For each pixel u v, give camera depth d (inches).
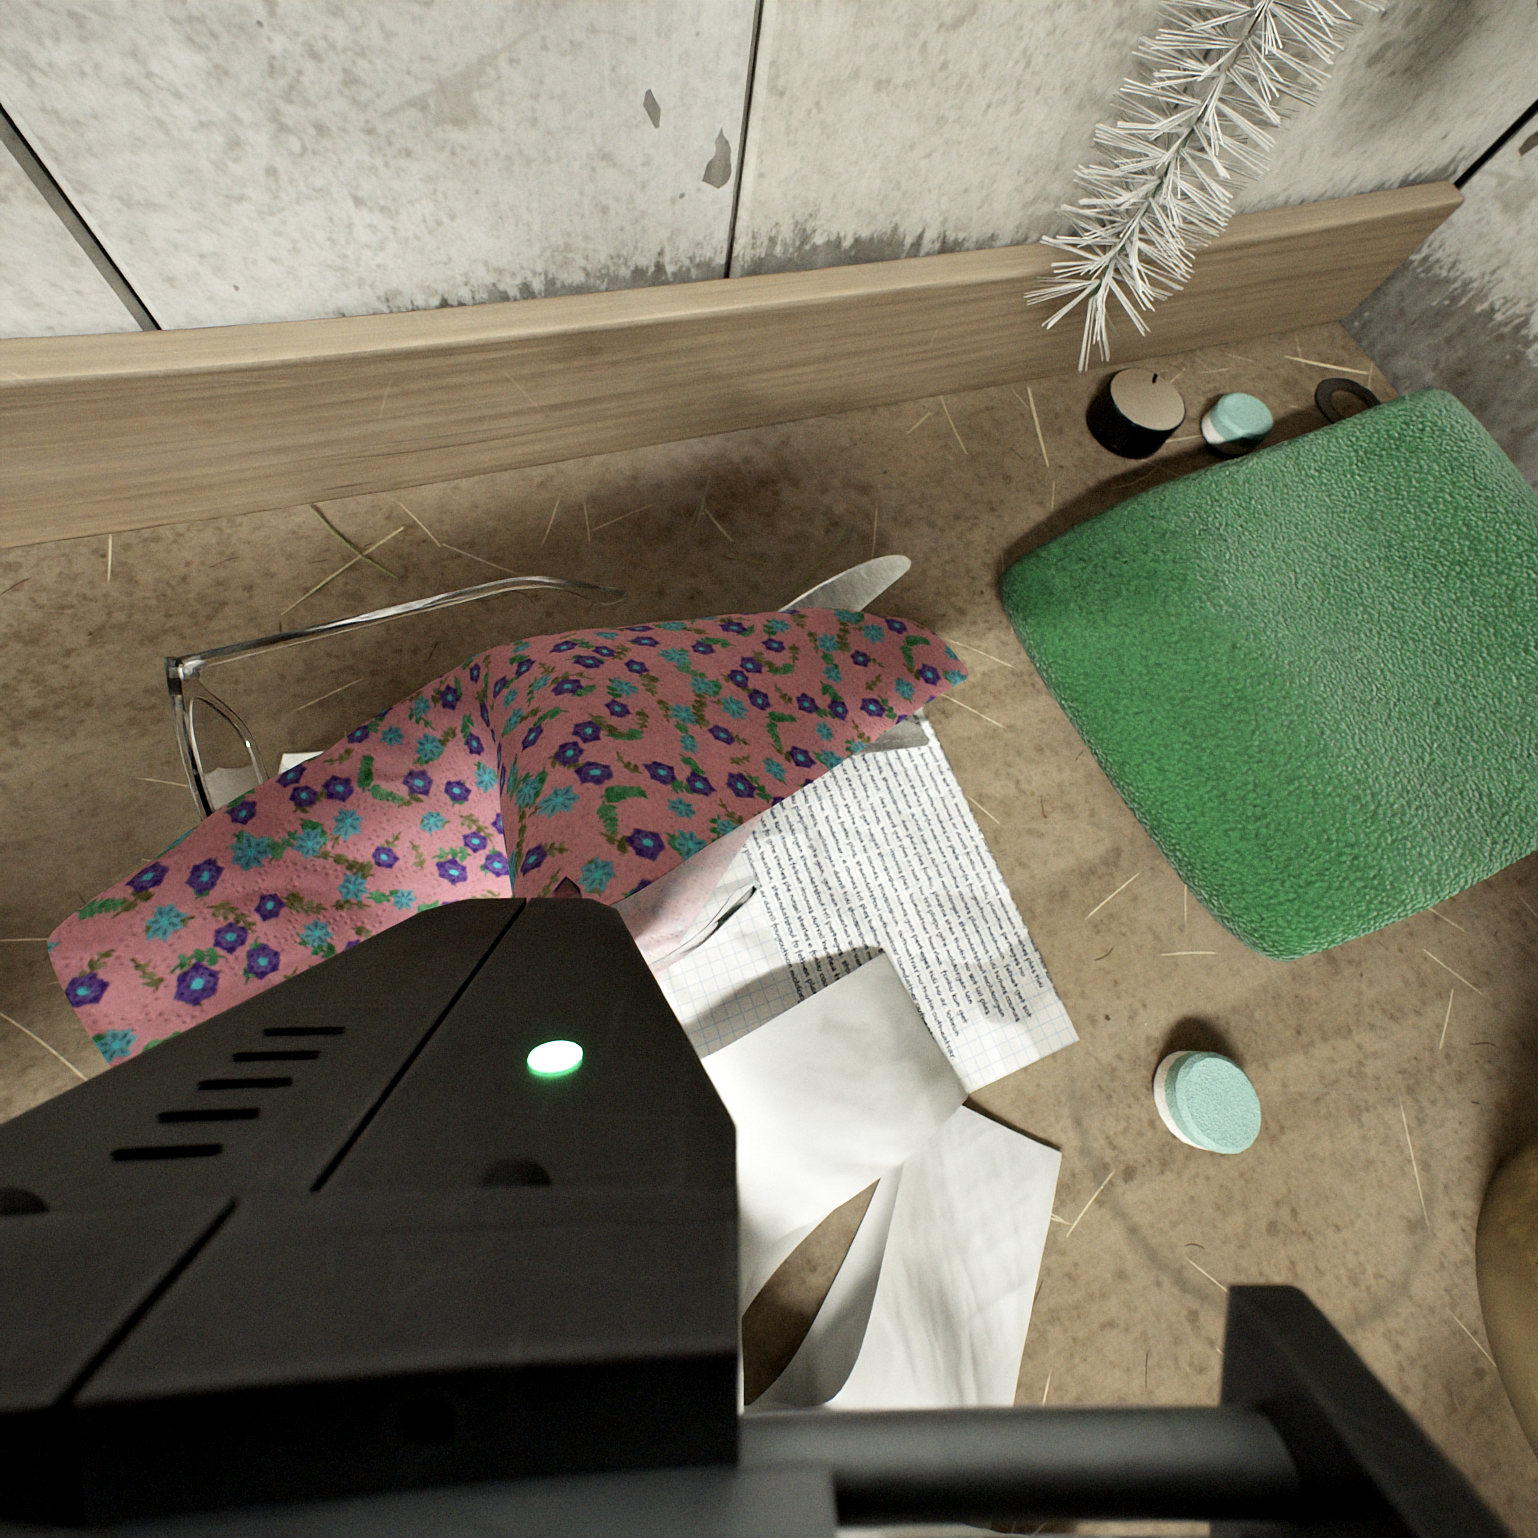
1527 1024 12.39
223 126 8.14
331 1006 3.49
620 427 12.83
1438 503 13.11
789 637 9.57
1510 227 16.43
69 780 9.91
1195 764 11.48
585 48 8.60
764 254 11.78
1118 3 10.49
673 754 7.02
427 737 9.19
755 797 7.19
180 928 7.19
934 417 15.18
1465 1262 10.82
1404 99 14.15
